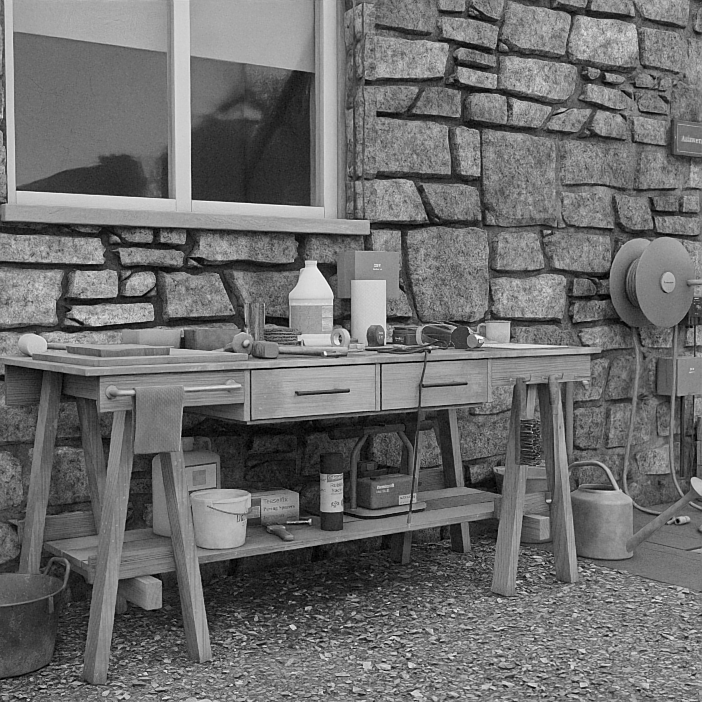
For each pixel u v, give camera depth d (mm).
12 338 3380
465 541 4170
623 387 4983
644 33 4981
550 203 4675
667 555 4117
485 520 3834
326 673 2839
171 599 3531
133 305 3614
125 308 3592
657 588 3657
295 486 4007
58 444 3491
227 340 3447
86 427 3303
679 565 3963
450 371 3302
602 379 4915
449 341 3722
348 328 4111
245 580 3778
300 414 3000
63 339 3466
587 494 4095
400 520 3490
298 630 3213
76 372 2683
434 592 3617
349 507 3583
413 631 3175
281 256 3925
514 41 4530
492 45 4456
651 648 3032
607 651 3013
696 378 5086
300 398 2998
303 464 4023
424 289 4304
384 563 3985
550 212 4672
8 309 3373
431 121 4332
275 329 3369
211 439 3782
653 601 3486
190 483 3254
